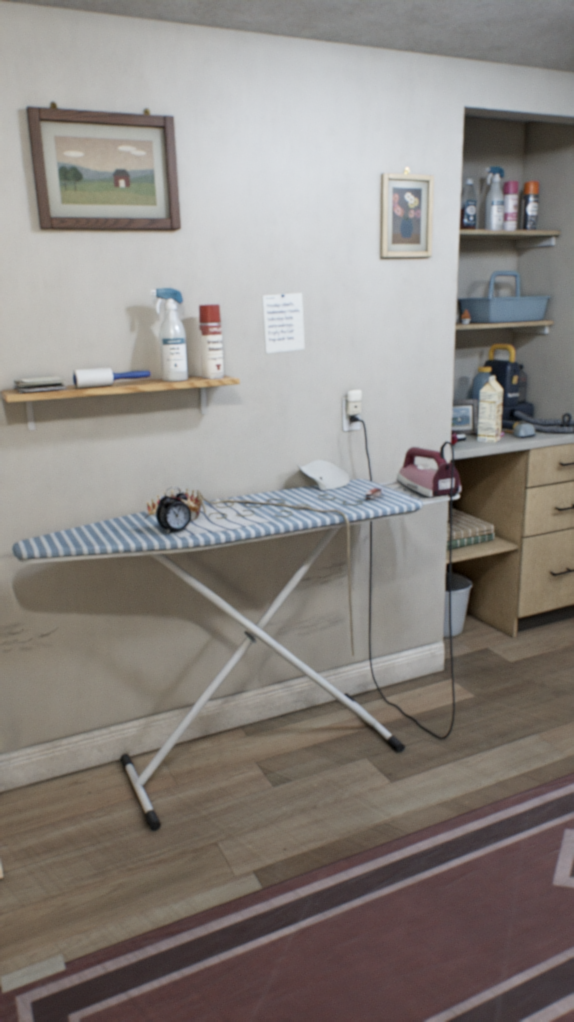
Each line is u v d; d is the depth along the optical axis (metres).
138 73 2.057
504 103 2.564
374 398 2.634
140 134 2.091
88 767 2.501
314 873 2.010
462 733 2.637
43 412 2.171
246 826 2.204
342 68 2.295
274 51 2.196
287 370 2.466
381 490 2.428
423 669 3.032
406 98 2.407
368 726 2.695
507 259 3.574
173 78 2.098
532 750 2.528
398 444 2.726
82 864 2.073
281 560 2.637
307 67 2.249
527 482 3.132
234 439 2.447
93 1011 1.638
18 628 2.297
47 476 2.221
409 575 2.899
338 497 2.407
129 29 2.021
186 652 2.566
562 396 3.463
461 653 3.216
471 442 3.084
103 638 2.424
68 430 2.214
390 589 2.876
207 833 2.180
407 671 2.998
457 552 3.161
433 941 1.790
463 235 3.199
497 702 2.828
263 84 2.206
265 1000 1.652
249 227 2.294
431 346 2.682
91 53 1.996
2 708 2.339
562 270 3.358
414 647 3.001
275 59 2.203
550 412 3.544
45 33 1.940
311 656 2.795
